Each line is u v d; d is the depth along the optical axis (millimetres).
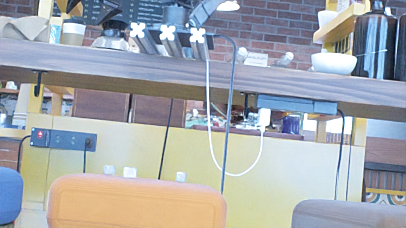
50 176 2265
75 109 2334
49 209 1470
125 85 1887
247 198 2313
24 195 2255
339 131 4205
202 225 1469
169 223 1466
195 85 1734
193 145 2309
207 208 1472
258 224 2311
